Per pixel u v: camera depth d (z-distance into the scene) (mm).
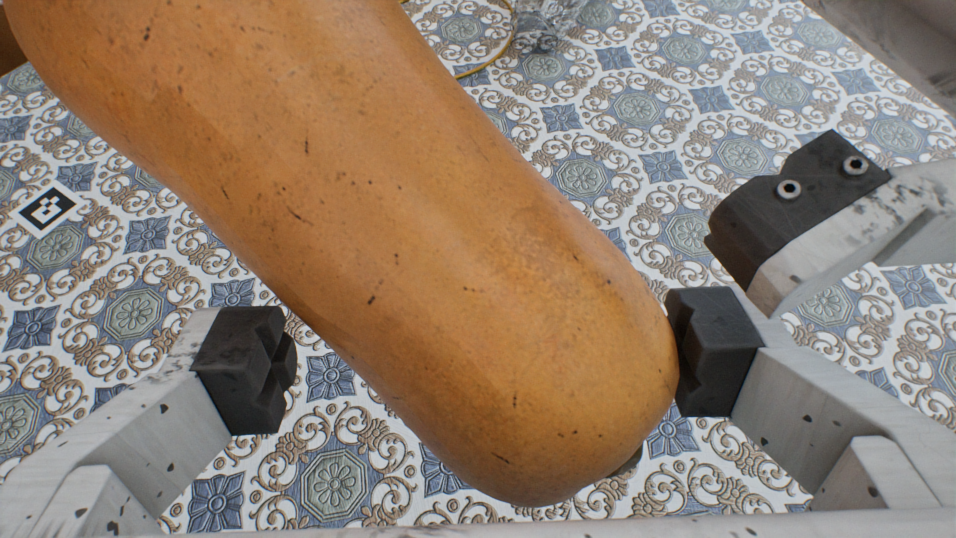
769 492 355
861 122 523
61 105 551
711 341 85
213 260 453
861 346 406
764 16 609
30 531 64
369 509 353
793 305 76
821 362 80
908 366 398
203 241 463
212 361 86
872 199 64
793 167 69
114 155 515
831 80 554
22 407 391
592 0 628
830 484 72
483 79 562
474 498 356
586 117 532
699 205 475
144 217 477
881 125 521
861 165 65
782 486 357
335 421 383
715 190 484
